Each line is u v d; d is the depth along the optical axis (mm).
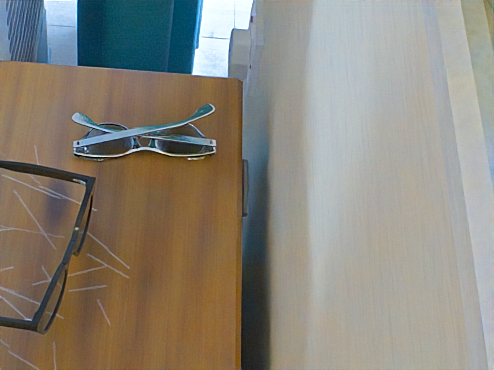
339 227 617
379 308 497
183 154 948
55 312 840
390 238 485
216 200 929
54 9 1626
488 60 313
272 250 940
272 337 896
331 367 610
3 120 954
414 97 458
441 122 318
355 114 592
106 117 970
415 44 462
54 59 1565
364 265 538
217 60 1602
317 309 674
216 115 987
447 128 311
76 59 1570
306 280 729
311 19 794
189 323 853
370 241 528
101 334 838
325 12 727
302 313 737
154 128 942
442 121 317
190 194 929
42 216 898
